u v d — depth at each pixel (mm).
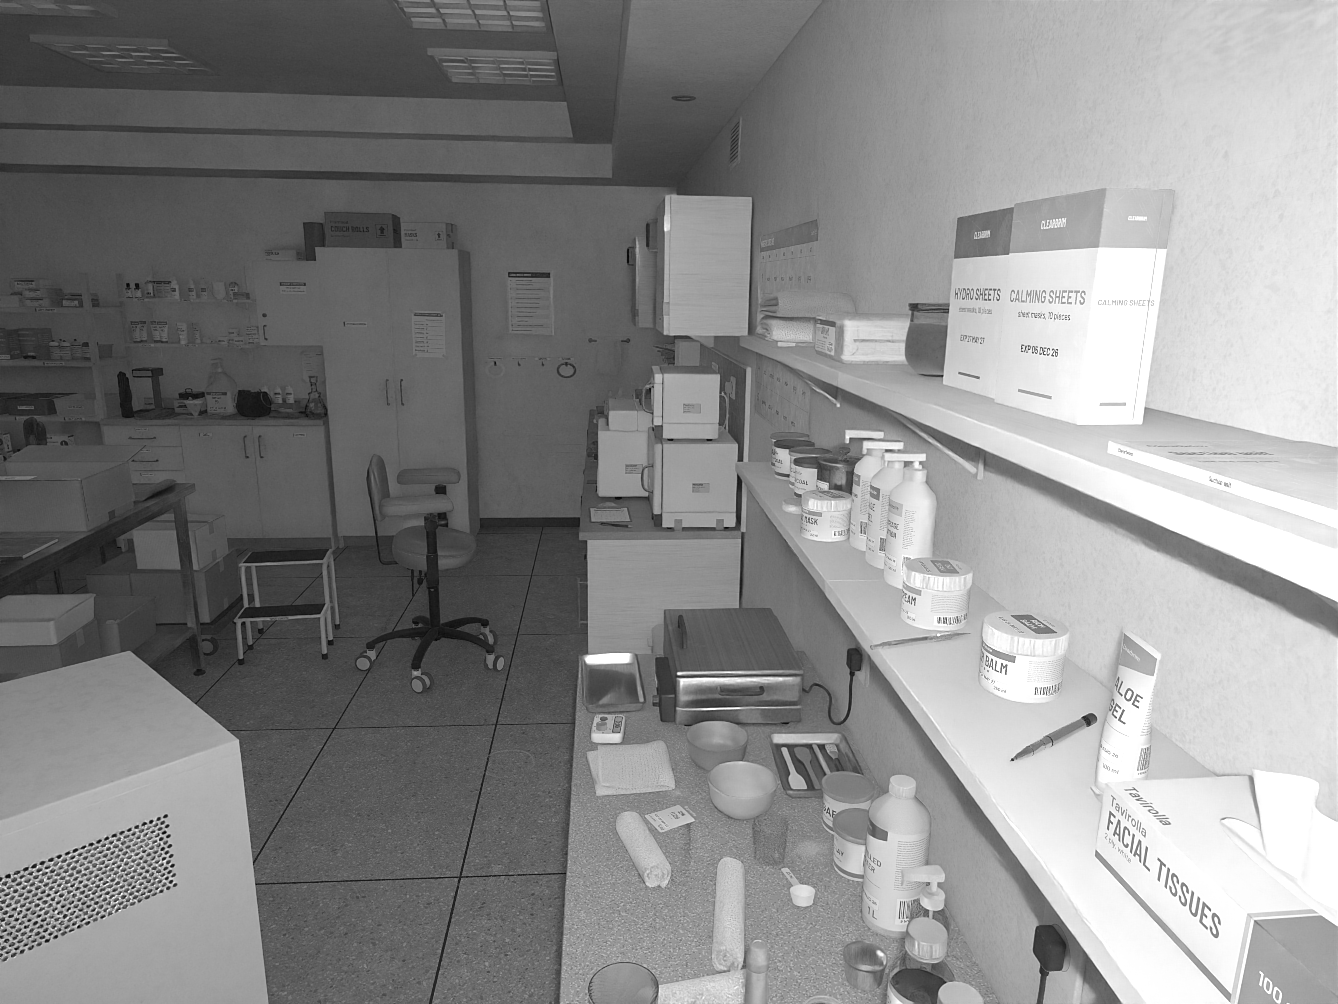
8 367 6276
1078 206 754
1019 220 849
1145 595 892
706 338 4258
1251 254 745
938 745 866
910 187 1562
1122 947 579
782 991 1198
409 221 6239
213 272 6225
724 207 3097
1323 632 672
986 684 945
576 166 5764
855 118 1895
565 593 5370
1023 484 1149
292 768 3401
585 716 1953
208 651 4392
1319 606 676
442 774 3374
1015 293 859
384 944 2504
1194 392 817
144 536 4296
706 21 2347
